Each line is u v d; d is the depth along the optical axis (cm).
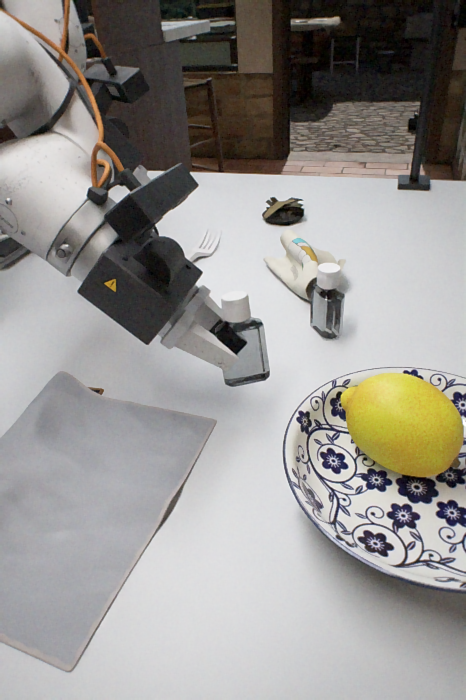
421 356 54.8
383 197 95.4
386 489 39.6
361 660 30.6
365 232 82.6
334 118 502.1
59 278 74.6
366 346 56.9
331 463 41.4
